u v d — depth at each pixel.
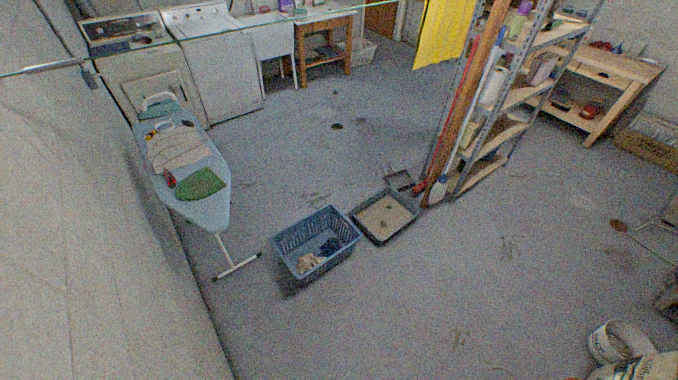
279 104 3.667
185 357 0.990
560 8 3.252
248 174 2.765
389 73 4.373
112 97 2.529
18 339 0.374
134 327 0.726
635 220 2.491
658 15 2.676
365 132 3.292
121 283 0.783
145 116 1.872
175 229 2.302
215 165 1.570
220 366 1.434
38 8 1.414
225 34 2.795
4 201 0.482
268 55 3.373
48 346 0.419
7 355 0.347
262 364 1.668
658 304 1.929
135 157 2.129
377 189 2.671
